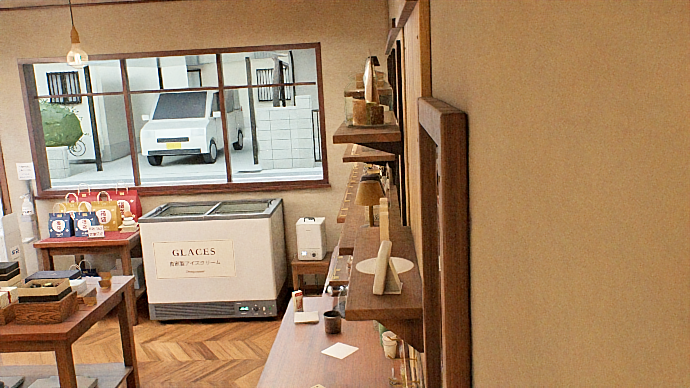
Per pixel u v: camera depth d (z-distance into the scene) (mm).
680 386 188
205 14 4959
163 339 4569
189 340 4525
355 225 2012
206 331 4670
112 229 4992
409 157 1617
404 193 1868
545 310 345
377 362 2146
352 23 4903
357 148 2974
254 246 4639
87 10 5010
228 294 4726
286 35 4952
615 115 231
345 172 5139
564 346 311
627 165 221
